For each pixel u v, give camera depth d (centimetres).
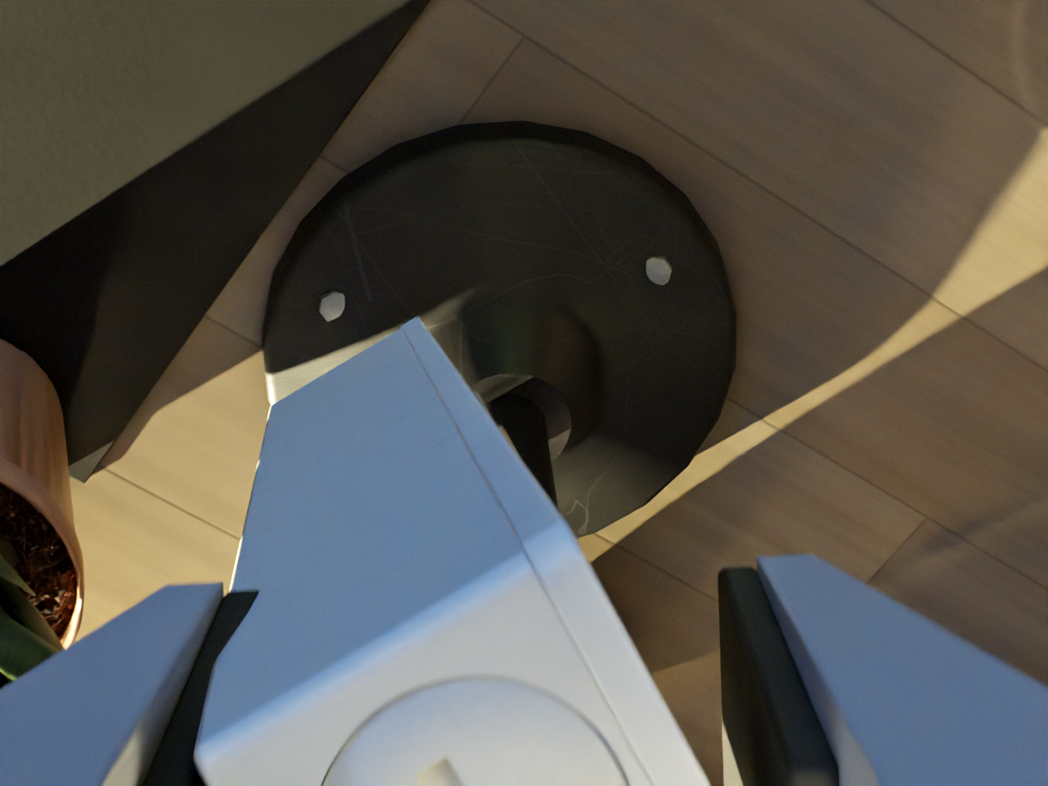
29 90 47.8
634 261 49.5
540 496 10.6
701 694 57.2
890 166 50.2
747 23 48.2
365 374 21.7
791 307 51.8
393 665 9.7
